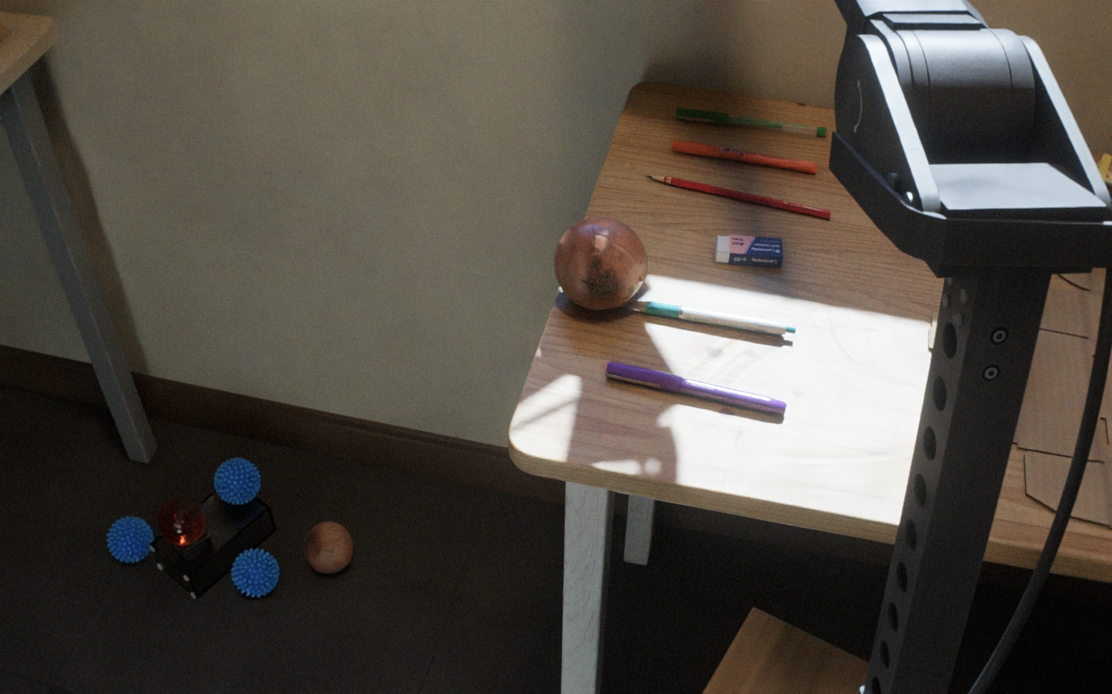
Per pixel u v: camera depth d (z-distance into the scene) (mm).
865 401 870
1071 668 1536
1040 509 795
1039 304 455
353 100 1329
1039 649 1559
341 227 1476
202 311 1662
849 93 519
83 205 1568
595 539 953
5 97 1298
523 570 1663
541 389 879
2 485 1764
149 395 1825
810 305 946
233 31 1299
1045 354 902
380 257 1496
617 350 909
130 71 1378
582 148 1298
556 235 1397
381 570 1662
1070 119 466
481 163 1348
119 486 1767
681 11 1148
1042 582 513
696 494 817
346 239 1489
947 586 534
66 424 1857
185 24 1308
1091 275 972
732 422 856
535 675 1542
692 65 1189
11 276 1721
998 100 482
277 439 1818
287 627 1592
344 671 1544
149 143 1455
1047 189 447
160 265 1615
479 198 1386
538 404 868
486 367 1593
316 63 1304
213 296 1633
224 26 1297
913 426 852
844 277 971
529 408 865
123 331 1744
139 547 1630
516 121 1294
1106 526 784
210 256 1576
